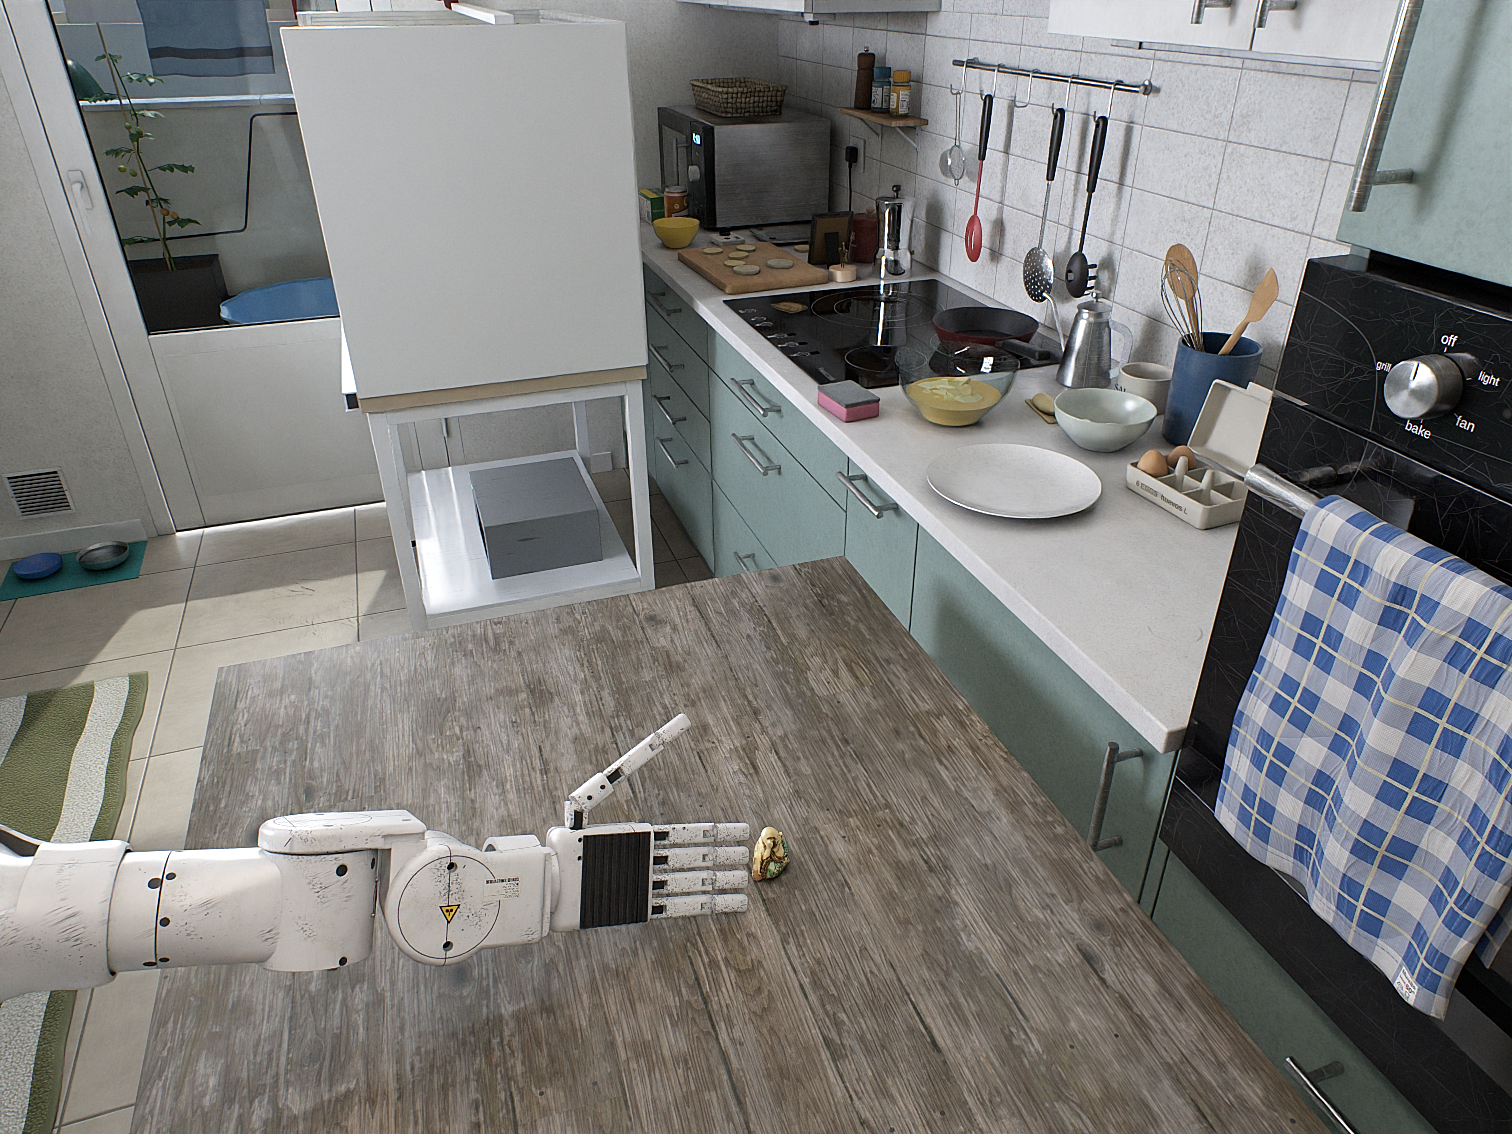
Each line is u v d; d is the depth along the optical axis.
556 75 1.927
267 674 1.197
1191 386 1.498
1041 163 2.004
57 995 1.750
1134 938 0.869
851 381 1.707
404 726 1.114
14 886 0.642
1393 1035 0.804
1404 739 0.667
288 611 2.819
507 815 0.997
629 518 3.294
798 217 2.889
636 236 2.119
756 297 2.248
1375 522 0.678
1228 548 1.280
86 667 2.593
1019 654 1.284
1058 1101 0.744
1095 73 1.813
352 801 1.014
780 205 2.855
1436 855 0.671
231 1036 0.790
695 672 1.199
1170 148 1.674
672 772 1.050
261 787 1.031
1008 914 0.891
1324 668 0.726
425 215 1.963
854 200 2.823
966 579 1.382
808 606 1.324
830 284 2.360
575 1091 0.751
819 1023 0.799
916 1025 0.798
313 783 1.036
